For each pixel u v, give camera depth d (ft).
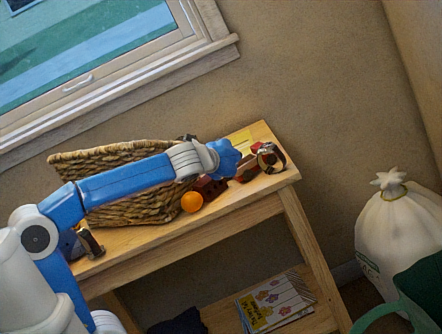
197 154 4.578
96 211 6.158
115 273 5.826
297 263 7.796
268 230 7.575
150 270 5.860
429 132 7.254
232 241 7.567
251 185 5.712
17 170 6.906
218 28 6.583
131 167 4.402
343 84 7.026
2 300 3.734
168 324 7.022
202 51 6.562
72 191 4.234
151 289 7.668
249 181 5.799
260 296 7.271
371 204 6.781
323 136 7.224
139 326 7.843
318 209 7.559
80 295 4.406
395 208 6.404
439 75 6.068
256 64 6.820
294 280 7.261
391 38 6.897
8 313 3.778
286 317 6.755
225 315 7.329
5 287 3.686
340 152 7.324
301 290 7.043
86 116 6.745
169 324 7.014
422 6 5.633
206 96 6.880
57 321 3.774
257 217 5.800
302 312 6.750
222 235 5.821
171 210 5.733
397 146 7.391
